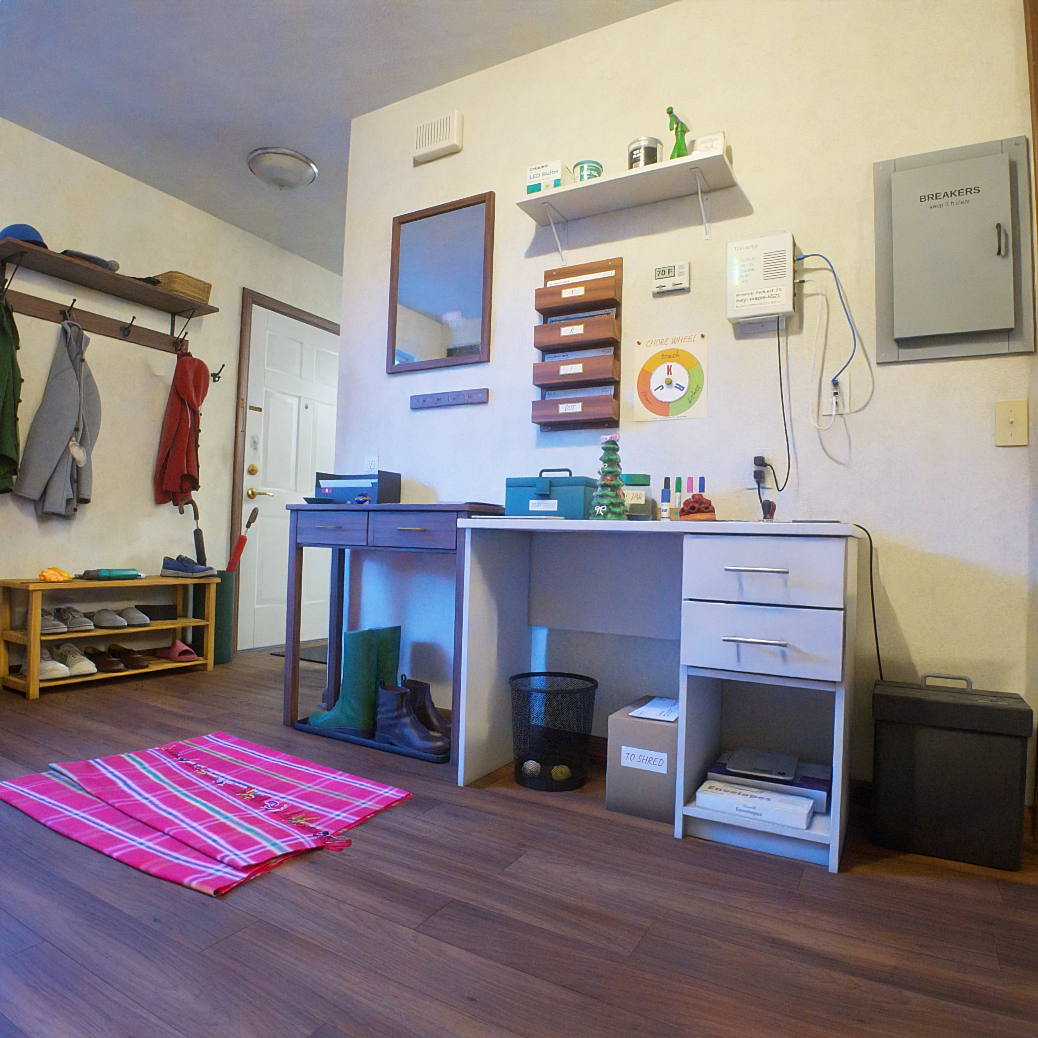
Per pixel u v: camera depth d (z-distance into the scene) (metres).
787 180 1.929
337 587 2.634
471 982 1.040
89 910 1.180
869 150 1.821
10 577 2.856
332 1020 0.939
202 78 2.539
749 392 1.963
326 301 4.466
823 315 1.870
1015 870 1.413
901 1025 0.943
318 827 1.582
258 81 2.560
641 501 1.980
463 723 1.906
